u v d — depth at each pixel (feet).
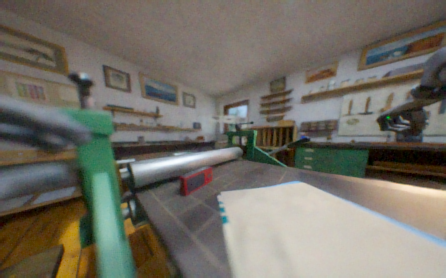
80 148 0.413
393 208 0.561
